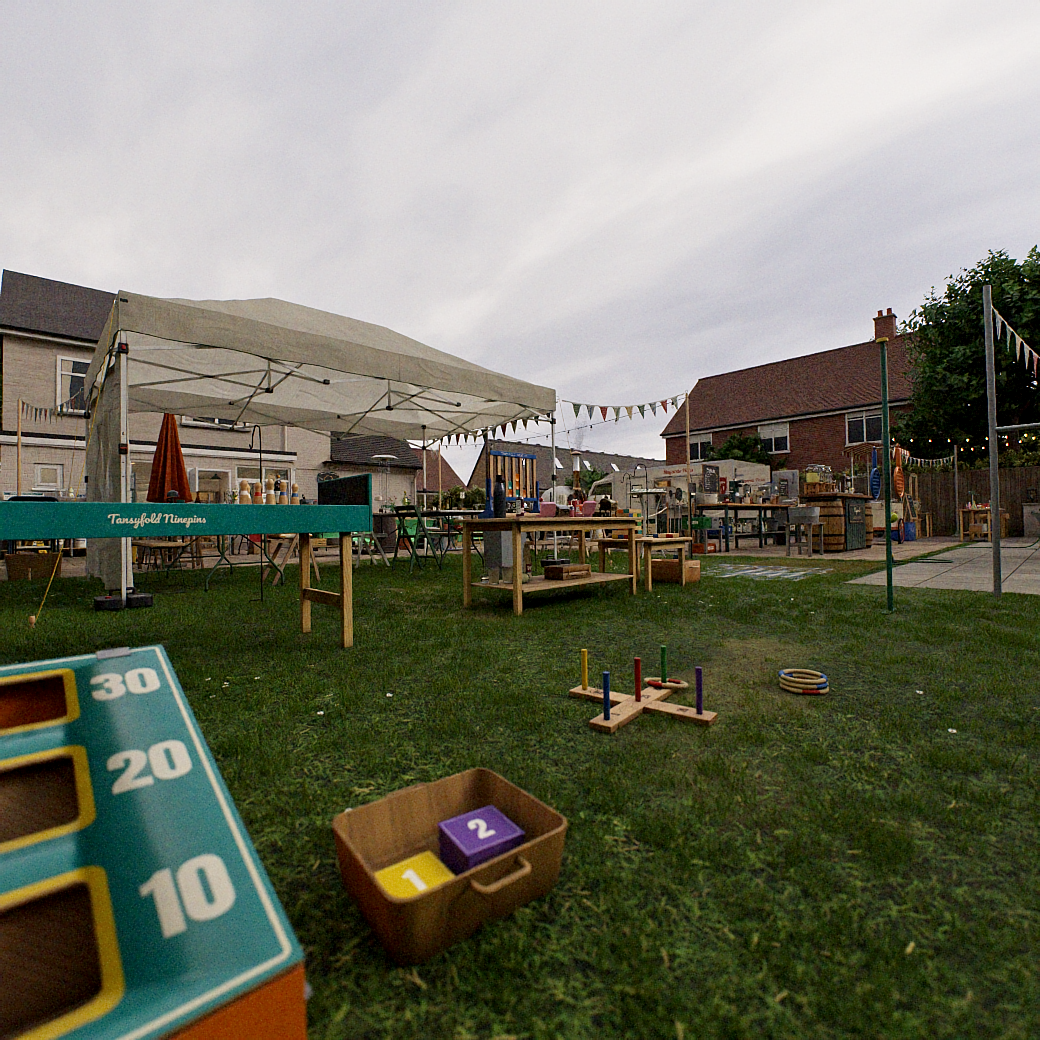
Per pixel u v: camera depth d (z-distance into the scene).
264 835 0.972
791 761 1.217
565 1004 0.617
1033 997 0.597
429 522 16.375
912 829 0.949
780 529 11.625
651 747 1.331
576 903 0.785
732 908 0.767
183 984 0.478
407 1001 0.624
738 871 0.849
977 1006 0.595
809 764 1.217
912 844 0.881
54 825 0.745
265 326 4.447
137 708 0.845
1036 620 2.754
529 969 0.668
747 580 4.922
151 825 0.637
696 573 4.827
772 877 0.832
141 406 6.359
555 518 3.392
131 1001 0.457
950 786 1.097
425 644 2.531
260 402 7.297
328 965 0.677
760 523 10.412
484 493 19.424
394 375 5.277
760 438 21.928
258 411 7.235
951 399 14.865
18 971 0.550
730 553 8.993
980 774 1.144
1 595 4.623
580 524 3.621
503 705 1.645
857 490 16.356
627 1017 0.598
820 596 3.817
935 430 16.880
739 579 5.041
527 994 0.631
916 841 0.913
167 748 0.770
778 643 2.417
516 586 3.240
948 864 0.849
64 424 12.536
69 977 0.578
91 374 5.312
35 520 1.726
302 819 1.025
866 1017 0.576
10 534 1.683
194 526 2.043
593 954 0.690
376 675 1.993
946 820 0.974
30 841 0.587
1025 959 0.657
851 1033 0.570
